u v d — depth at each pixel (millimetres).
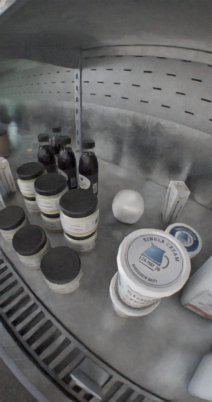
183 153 469
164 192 551
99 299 285
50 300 276
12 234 335
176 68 342
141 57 378
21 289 283
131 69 420
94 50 446
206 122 375
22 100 882
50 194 318
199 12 104
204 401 124
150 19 168
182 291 297
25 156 716
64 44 373
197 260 353
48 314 246
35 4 110
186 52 299
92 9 147
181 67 332
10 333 200
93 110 601
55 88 659
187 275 142
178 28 180
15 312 239
